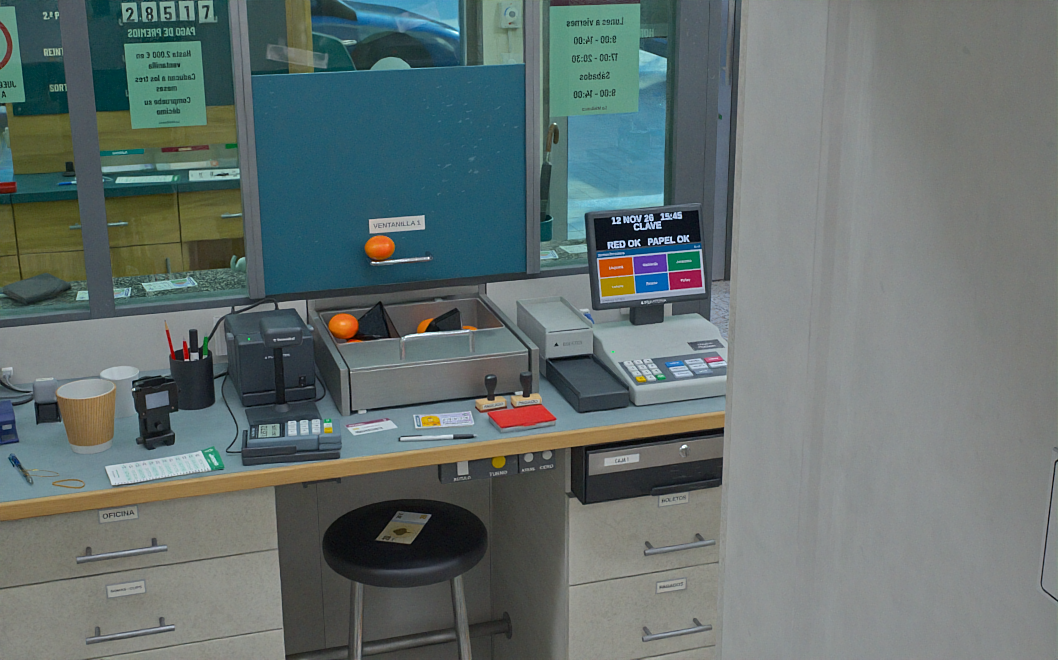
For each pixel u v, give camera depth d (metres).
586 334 2.864
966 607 0.697
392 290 3.039
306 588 3.180
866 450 0.783
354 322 2.881
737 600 0.982
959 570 0.700
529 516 2.966
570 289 3.171
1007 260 0.638
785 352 0.871
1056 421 0.613
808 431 0.853
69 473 2.421
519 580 3.094
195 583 2.499
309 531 3.142
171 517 2.449
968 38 0.653
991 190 0.645
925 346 0.713
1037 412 0.626
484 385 2.750
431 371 2.706
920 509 0.732
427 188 2.982
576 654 2.799
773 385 0.893
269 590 2.548
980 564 0.681
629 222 2.908
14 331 2.813
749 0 0.878
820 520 0.859
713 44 3.108
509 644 3.233
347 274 2.982
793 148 0.836
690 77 3.114
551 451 2.649
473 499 3.248
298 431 2.485
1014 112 0.623
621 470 2.654
